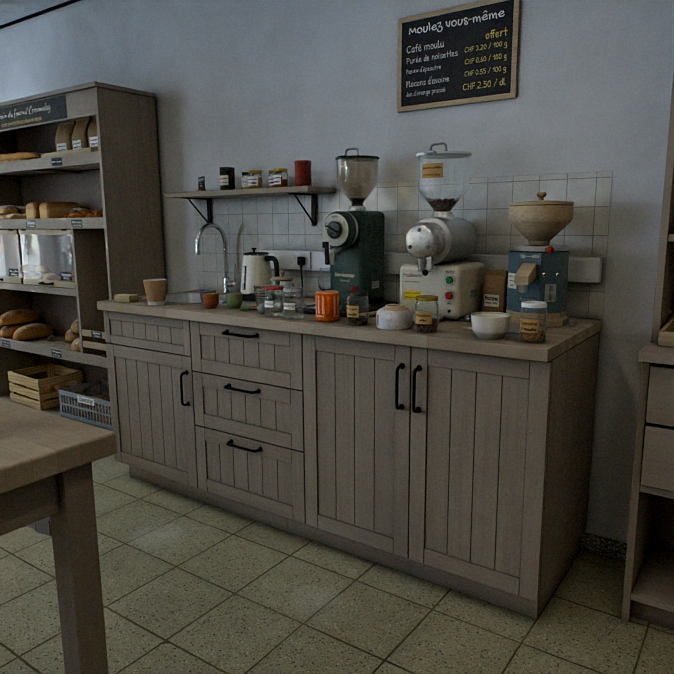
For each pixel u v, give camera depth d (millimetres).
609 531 2365
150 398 2878
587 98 2184
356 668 1790
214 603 2103
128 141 3293
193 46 3211
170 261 3558
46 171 3696
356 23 2656
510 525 1938
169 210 3499
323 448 2326
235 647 1883
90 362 3503
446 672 1771
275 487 2500
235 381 2533
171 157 3426
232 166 3181
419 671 1776
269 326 2341
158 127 3450
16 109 3553
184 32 3232
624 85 2113
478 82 2381
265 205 3092
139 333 2852
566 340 1896
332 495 2335
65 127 3579
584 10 2148
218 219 3291
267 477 2518
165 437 2857
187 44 3233
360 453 2231
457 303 2243
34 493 1024
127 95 3262
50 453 984
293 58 2868
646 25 2050
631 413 2257
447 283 2243
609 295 2240
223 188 3007
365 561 2357
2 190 4185
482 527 1995
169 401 2802
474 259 2457
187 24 3212
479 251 2493
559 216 2049
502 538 1961
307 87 2847
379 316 2101
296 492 2430
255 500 2570
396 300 2745
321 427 2316
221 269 3333
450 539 2070
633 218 2158
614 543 2352
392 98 2612
